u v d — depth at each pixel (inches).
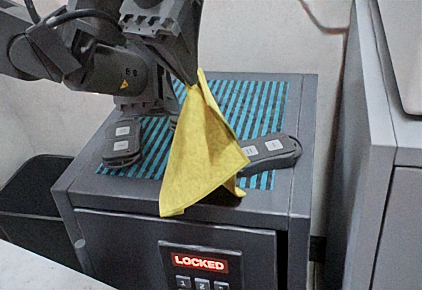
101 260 26.64
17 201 42.63
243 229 21.85
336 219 30.05
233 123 27.60
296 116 27.61
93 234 25.26
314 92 29.89
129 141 25.59
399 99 16.92
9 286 21.11
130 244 24.94
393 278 18.31
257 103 29.40
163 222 23.04
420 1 14.17
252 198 21.74
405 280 18.19
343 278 22.59
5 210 41.16
